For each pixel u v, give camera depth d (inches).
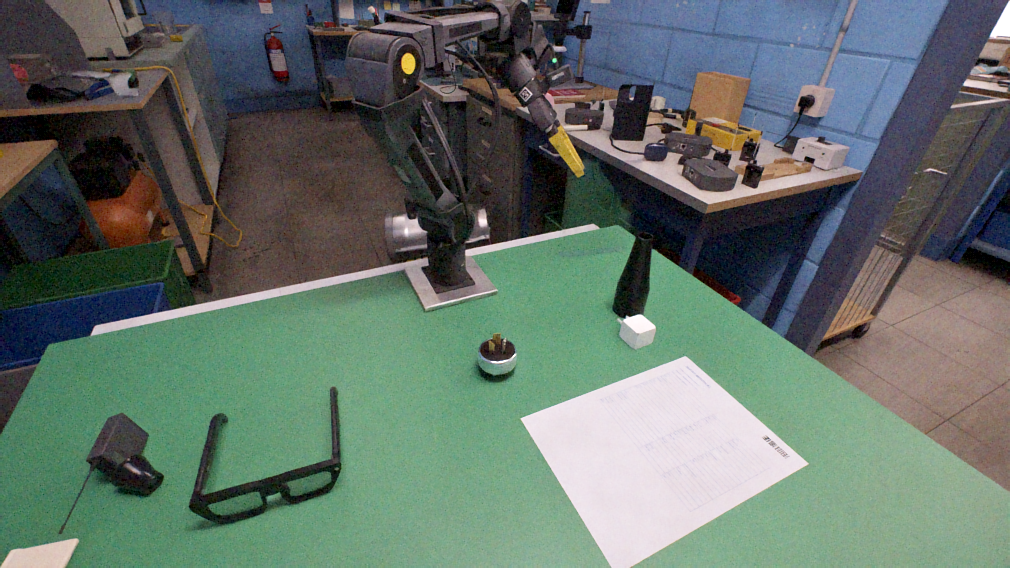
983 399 66.86
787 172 47.84
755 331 30.45
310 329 29.07
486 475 20.90
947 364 73.02
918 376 70.47
